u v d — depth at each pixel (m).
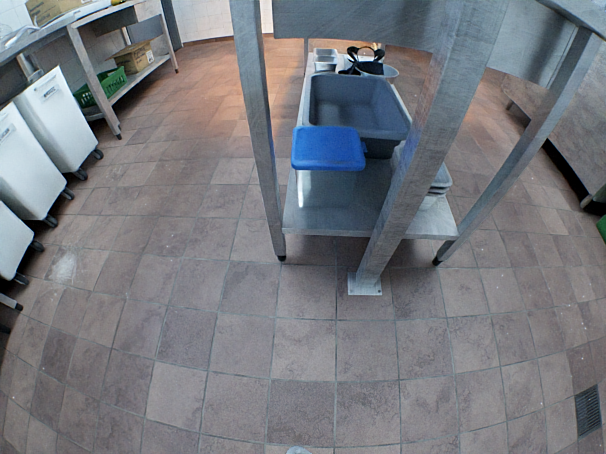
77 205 1.059
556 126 1.165
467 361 0.682
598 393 0.514
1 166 0.579
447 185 0.625
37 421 0.457
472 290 0.827
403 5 0.289
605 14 0.128
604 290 0.779
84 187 1.139
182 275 0.855
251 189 1.099
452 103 0.285
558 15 0.215
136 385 0.620
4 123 0.546
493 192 0.540
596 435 0.413
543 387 0.589
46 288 0.776
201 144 1.309
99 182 1.157
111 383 0.610
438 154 0.363
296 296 0.823
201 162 1.215
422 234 0.707
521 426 0.527
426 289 0.835
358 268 0.822
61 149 0.931
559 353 0.650
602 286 0.793
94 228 0.971
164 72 2.157
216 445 0.545
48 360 0.606
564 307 0.756
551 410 0.533
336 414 0.612
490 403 0.592
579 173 1.024
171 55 1.911
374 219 0.734
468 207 1.063
